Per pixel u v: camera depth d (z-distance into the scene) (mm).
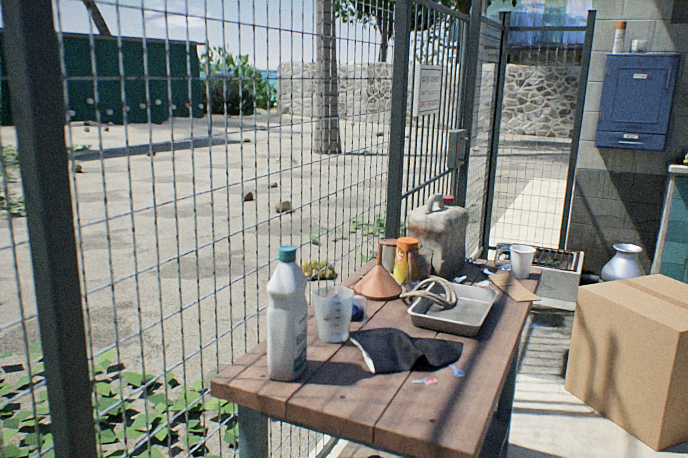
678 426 2316
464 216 1862
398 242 1779
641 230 4071
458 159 3260
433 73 2704
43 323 900
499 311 1589
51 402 938
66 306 893
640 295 2519
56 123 834
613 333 2448
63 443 950
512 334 1449
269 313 1170
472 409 1119
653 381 2286
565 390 2737
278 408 1143
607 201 4118
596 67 3952
